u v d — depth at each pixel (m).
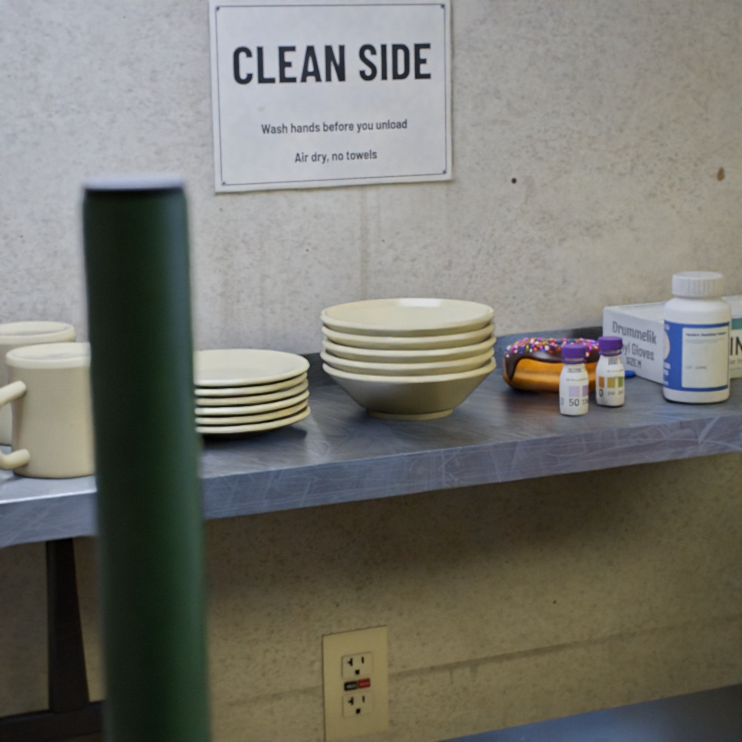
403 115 1.707
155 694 0.383
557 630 1.886
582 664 1.906
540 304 1.809
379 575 1.788
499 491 1.827
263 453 1.448
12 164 1.568
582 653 1.904
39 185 1.581
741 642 1.988
